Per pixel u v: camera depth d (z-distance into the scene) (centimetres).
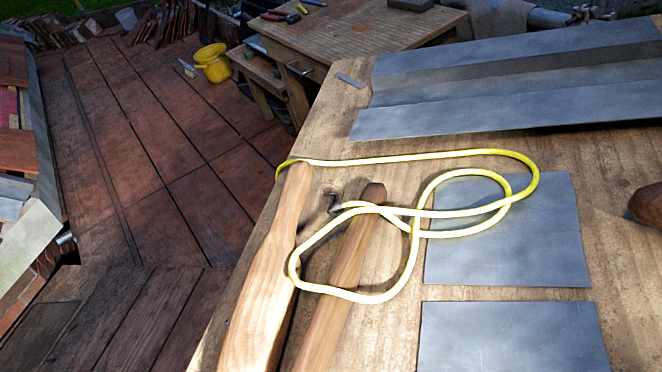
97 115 324.0
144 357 157.4
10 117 240.3
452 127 67.3
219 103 288.0
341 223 62.8
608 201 53.7
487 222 54.9
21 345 177.2
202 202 215.5
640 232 49.5
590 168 58.2
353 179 69.1
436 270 52.7
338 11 152.1
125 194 238.7
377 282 53.9
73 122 326.0
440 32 123.3
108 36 479.3
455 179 62.9
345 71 96.1
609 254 48.6
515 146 65.0
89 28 488.8
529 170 60.8
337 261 51.8
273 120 255.1
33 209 182.8
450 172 63.1
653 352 40.3
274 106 225.2
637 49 71.2
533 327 44.7
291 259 53.8
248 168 226.3
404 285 52.6
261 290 52.2
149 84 341.3
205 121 275.2
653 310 43.0
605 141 61.0
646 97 60.9
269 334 48.1
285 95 197.2
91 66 406.4
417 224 56.5
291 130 233.8
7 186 184.2
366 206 57.5
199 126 272.3
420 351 45.9
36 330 181.2
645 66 70.2
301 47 137.9
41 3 2216.8
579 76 72.7
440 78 81.9
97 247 211.3
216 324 55.6
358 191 66.8
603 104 62.2
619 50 71.9
